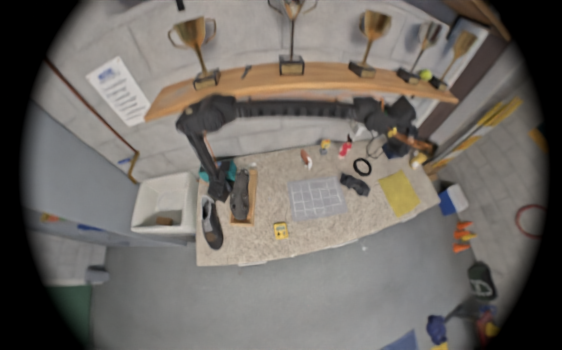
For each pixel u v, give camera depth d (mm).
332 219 698
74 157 386
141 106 455
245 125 723
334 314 1055
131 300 953
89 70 245
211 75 368
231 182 801
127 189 759
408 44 411
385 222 676
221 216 703
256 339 933
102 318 734
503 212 806
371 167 829
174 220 930
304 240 650
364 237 1446
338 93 641
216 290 1168
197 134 373
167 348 762
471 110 838
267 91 386
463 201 1243
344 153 826
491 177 966
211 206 677
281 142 892
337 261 1334
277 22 350
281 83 381
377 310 1028
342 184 769
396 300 1051
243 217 637
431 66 491
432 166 1582
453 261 1149
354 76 432
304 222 694
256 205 737
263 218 703
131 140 578
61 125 307
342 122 823
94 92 311
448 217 1467
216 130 318
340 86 402
